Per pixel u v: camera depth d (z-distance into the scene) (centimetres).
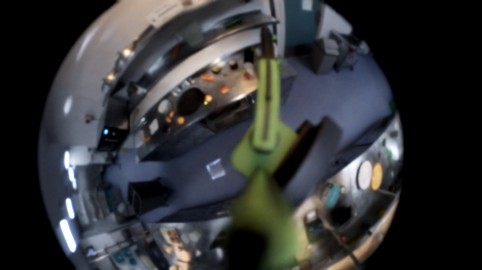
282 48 114.4
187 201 217.7
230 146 188.7
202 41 56.8
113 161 393.8
